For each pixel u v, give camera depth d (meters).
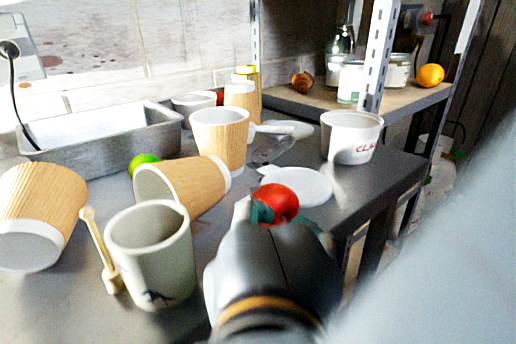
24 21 0.526
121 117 0.681
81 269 0.333
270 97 0.931
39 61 0.561
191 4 0.752
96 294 0.302
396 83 0.892
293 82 0.965
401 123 1.911
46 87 0.624
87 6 0.616
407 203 1.274
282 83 1.071
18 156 0.625
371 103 0.661
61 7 0.589
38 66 0.560
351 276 1.206
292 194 0.359
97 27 0.641
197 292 0.299
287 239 0.173
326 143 0.540
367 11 1.231
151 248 0.227
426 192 1.694
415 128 2.083
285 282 0.146
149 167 0.343
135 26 0.692
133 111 0.695
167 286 0.253
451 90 0.966
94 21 0.633
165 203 0.284
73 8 0.602
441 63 1.816
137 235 0.290
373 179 0.486
